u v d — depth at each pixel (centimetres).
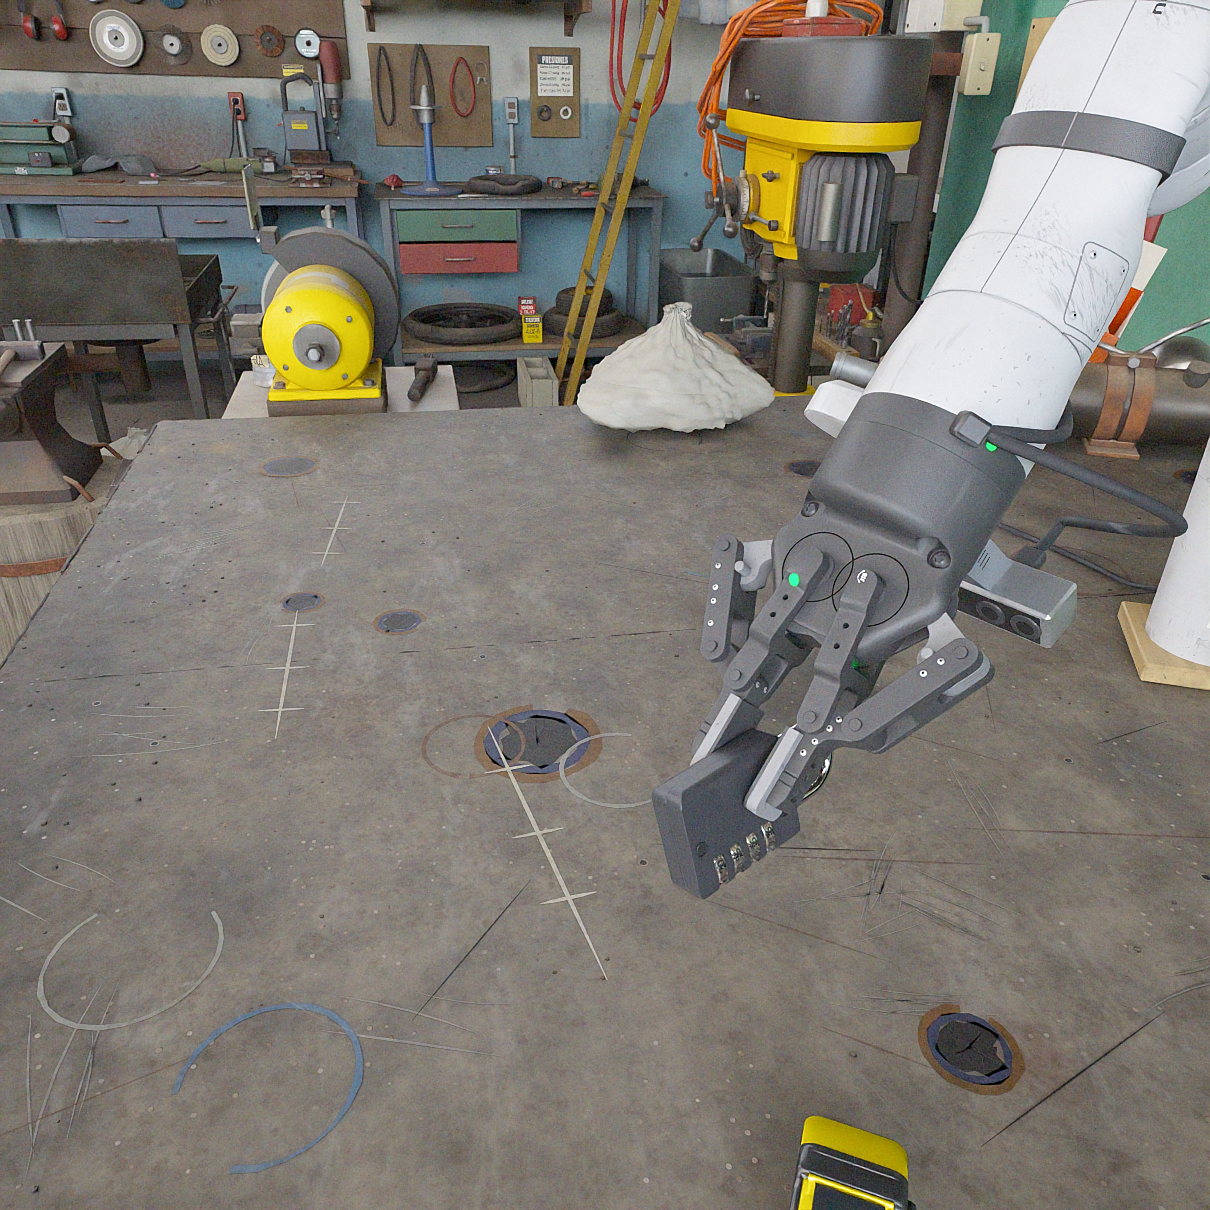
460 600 91.1
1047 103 39.3
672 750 71.7
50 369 228.5
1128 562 99.8
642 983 53.7
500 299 498.4
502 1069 49.2
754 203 220.8
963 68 204.0
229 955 55.1
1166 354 138.6
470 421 135.5
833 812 66.1
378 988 53.3
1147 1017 52.6
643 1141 46.1
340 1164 45.0
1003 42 218.1
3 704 75.8
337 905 58.4
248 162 429.1
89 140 436.0
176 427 131.3
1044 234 38.3
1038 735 74.1
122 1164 45.0
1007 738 73.7
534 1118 47.0
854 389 45.8
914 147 237.2
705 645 43.2
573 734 73.3
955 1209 43.7
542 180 475.1
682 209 493.0
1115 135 37.4
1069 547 102.6
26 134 402.5
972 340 38.2
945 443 37.8
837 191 187.2
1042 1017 52.4
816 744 39.3
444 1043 50.4
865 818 65.7
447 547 100.9
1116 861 62.6
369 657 82.2
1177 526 39.6
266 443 126.7
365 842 63.0
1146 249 129.6
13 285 250.6
